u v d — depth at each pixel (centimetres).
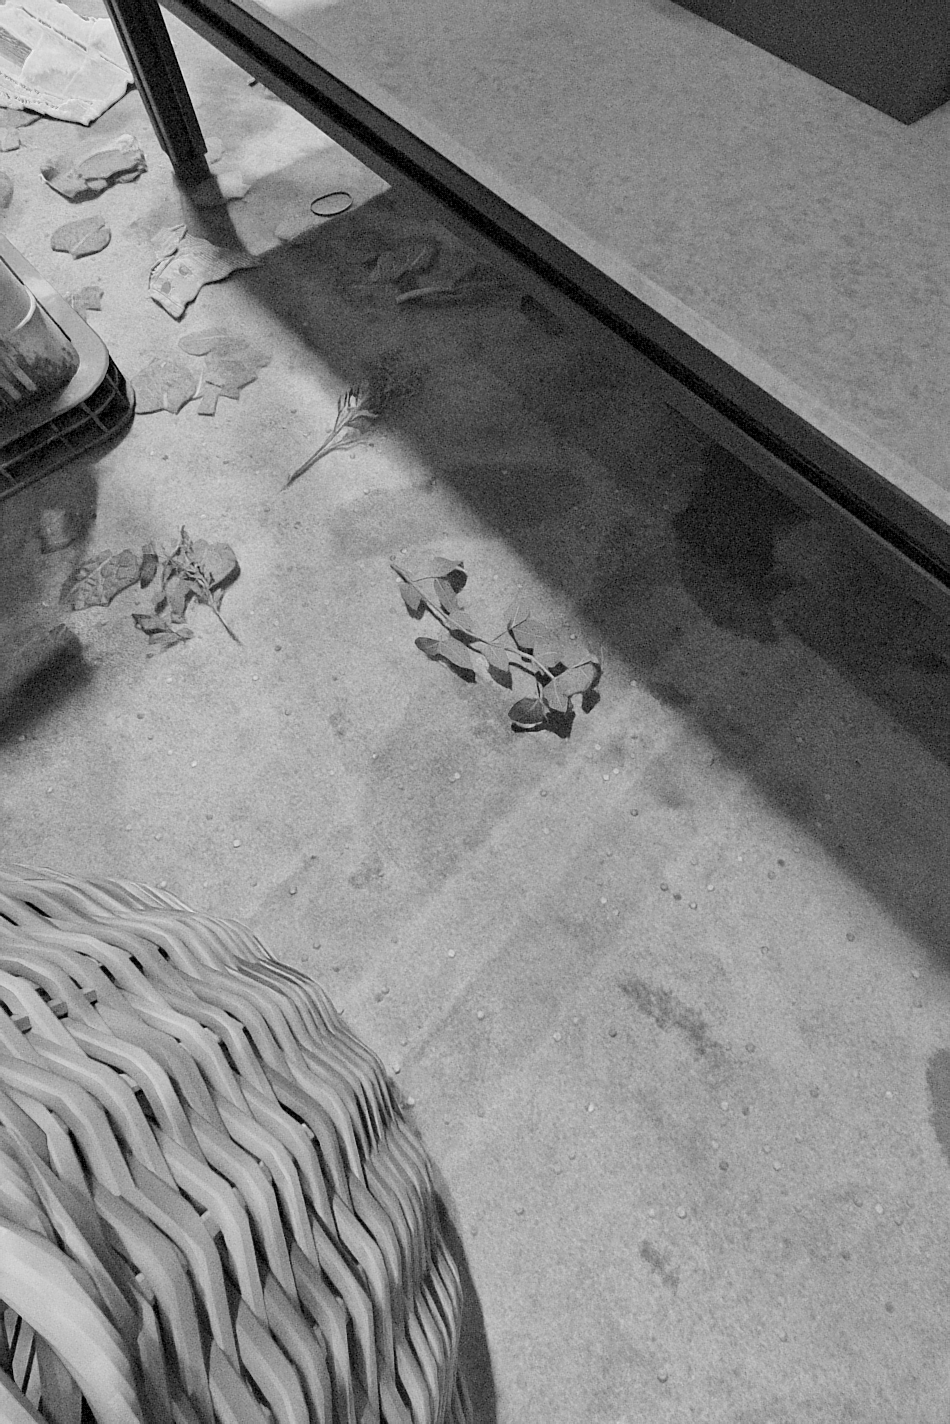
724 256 32.5
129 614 51.5
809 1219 36.1
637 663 49.6
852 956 41.4
